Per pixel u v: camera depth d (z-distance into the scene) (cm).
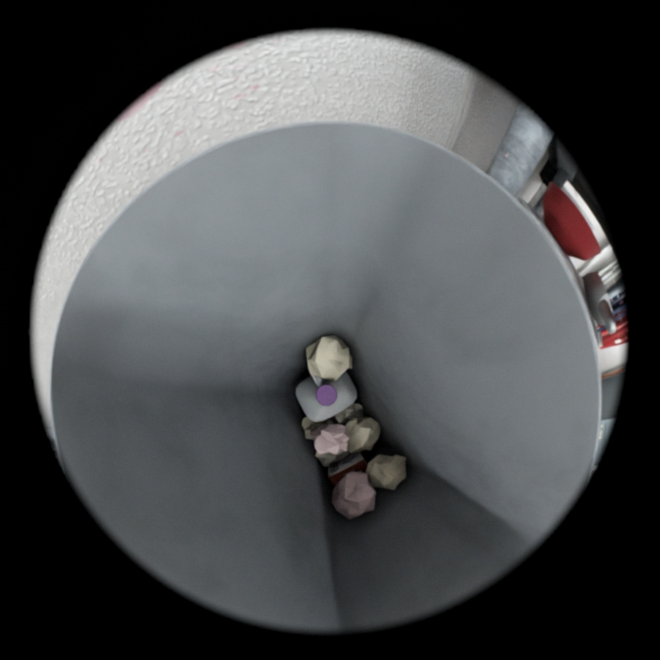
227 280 11.4
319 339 33.1
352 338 31.9
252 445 19.6
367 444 37.8
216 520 6.6
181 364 13.8
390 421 32.1
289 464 25.3
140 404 7.3
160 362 11.0
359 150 6.7
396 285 14.4
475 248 6.4
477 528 6.9
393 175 7.7
